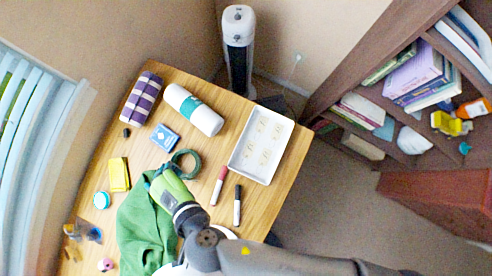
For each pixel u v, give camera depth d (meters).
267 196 0.534
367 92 0.577
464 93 0.470
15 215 0.365
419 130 0.545
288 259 0.208
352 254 1.155
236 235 0.517
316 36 0.784
